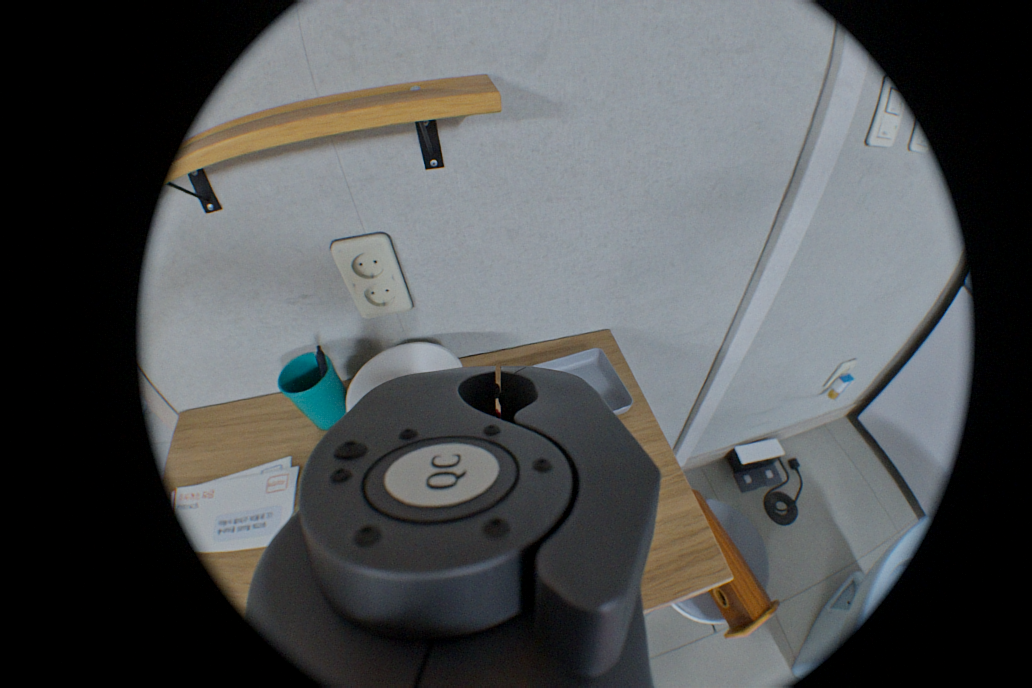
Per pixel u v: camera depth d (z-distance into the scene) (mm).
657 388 857
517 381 120
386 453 62
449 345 593
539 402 89
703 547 404
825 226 623
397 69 324
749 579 842
